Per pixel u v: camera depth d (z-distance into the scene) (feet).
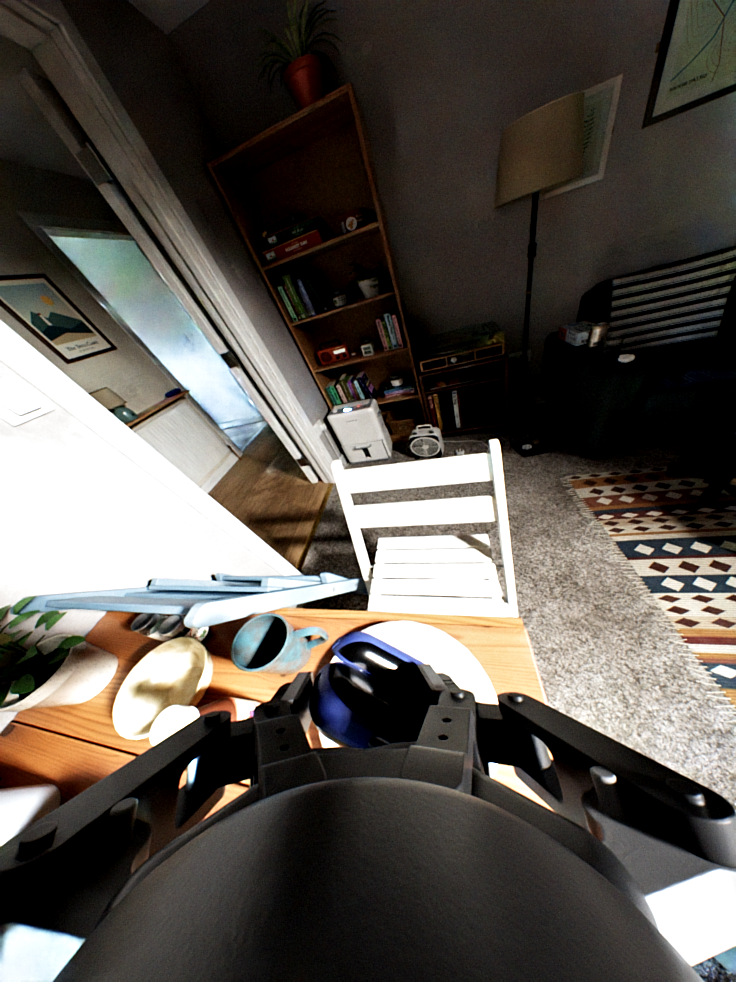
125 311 8.988
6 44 3.380
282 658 1.171
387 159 4.149
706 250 4.460
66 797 1.201
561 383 5.130
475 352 4.899
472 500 2.283
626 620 2.980
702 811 0.171
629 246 4.532
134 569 2.301
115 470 2.282
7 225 4.900
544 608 3.284
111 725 1.388
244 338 4.236
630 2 3.074
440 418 6.191
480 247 4.767
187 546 2.769
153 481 2.556
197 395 11.191
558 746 0.250
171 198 3.190
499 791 0.199
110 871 0.177
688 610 2.894
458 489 5.269
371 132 3.976
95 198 6.344
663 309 4.193
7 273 4.806
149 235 3.533
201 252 3.501
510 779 0.909
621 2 3.080
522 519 4.349
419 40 3.398
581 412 4.565
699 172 3.888
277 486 7.169
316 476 6.783
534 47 3.341
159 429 6.652
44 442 1.907
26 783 1.286
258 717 0.318
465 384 5.392
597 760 0.219
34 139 4.795
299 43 3.118
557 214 4.361
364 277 4.797
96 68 2.603
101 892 0.166
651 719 2.389
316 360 6.165
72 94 2.646
